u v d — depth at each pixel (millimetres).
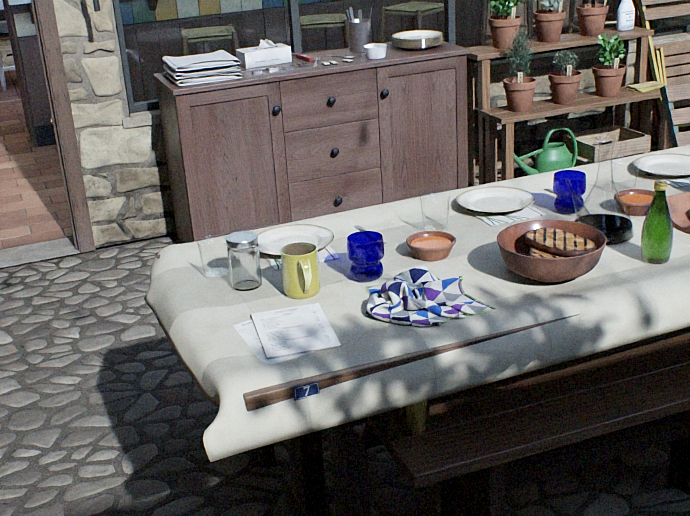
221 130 4192
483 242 2397
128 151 4528
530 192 2718
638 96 4909
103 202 4571
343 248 2417
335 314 2069
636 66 5166
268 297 2171
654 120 5389
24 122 7136
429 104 4527
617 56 5300
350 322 2028
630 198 2542
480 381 1939
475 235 2444
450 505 2364
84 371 3497
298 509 2616
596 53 5307
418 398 1900
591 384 2321
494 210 2572
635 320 2030
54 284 4275
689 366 2371
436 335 1926
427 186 4672
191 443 3025
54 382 3444
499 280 2180
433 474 2036
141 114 4522
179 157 4237
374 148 4488
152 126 4541
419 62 4427
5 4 6378
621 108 5382
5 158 6242
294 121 4296
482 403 2272
